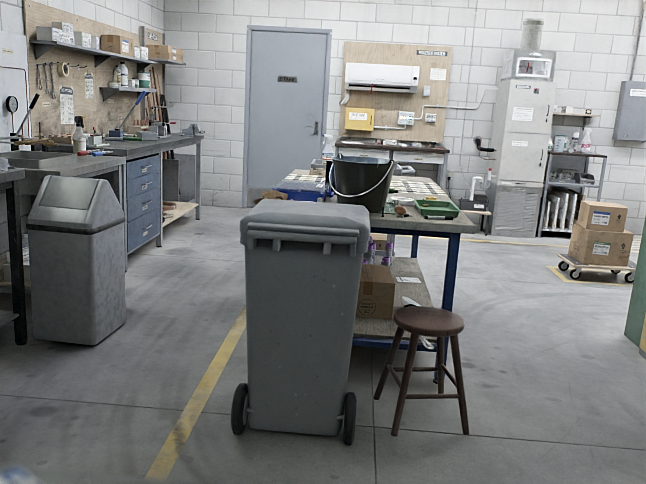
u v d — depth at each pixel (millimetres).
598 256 4847
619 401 2827
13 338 3132
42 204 2996
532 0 6503
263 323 2256
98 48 4789
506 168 6283
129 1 5789
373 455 2274
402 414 2590
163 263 4677
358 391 2774
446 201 3091
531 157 6241
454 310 3977
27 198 4230
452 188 7010
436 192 3645
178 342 3204
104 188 3032
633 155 6793
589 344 3518
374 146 6445
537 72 6139
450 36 6639
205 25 6782
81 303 3022
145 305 3731
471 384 2913
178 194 6417
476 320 3811
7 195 2879
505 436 2462
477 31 6609
